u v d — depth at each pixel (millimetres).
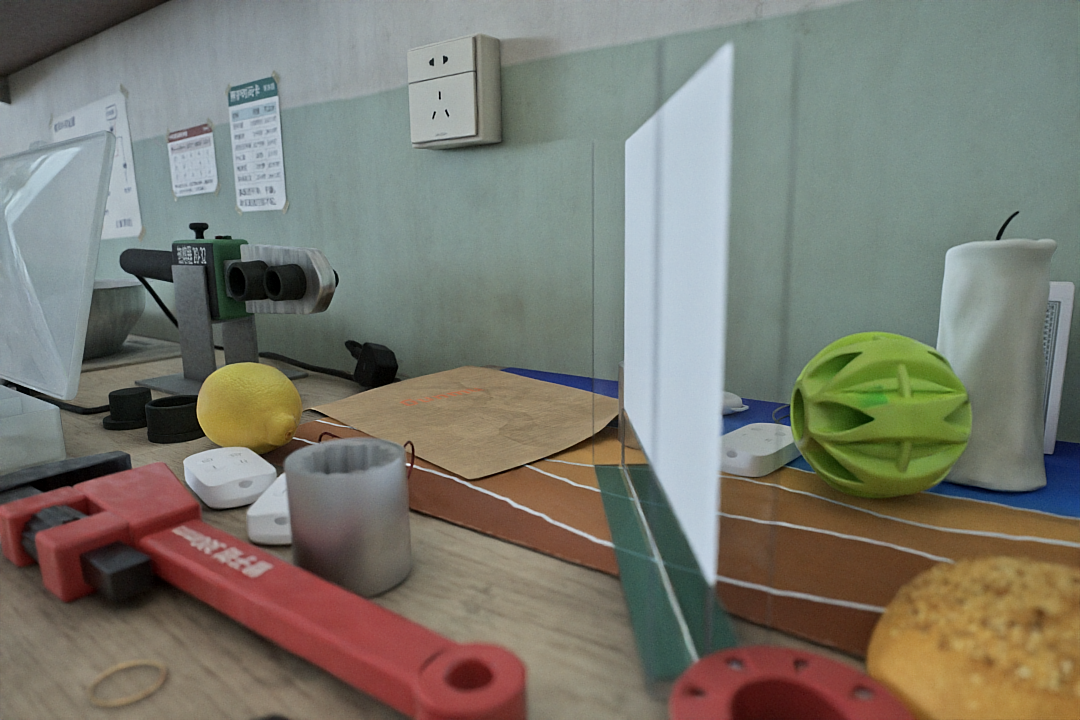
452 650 176
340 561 229
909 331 429
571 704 181
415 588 241
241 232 858
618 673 193
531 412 459
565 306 583
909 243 421
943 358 290
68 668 197
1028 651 144
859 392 281
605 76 525
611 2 512
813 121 442
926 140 406
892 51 409
